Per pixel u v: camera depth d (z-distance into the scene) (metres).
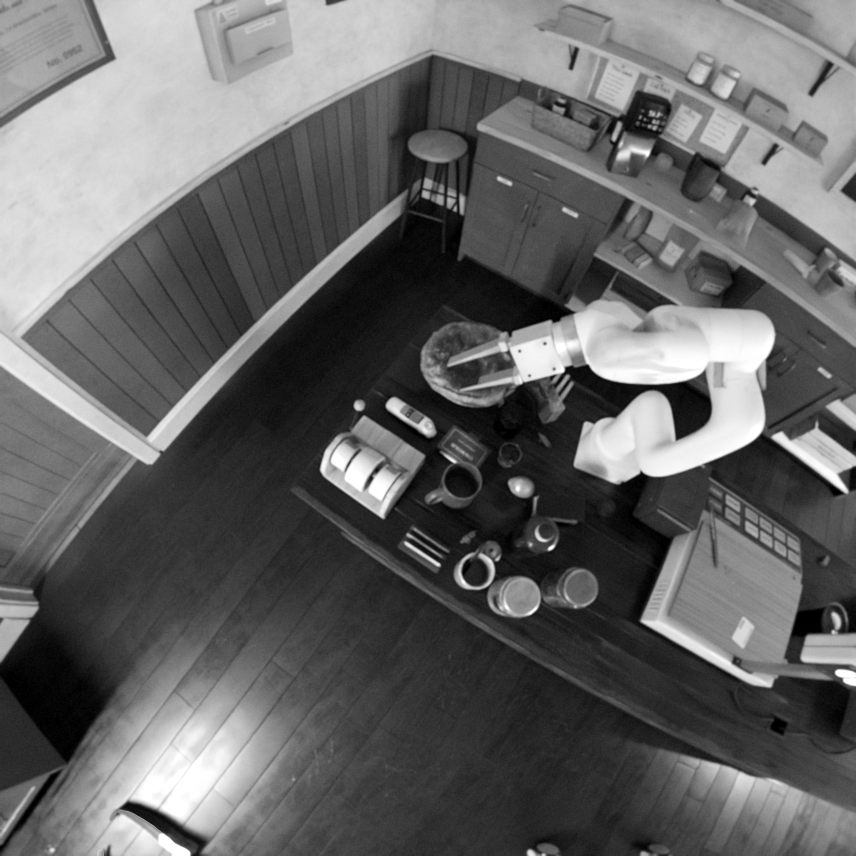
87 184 0.934
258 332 2.066
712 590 0.746
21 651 1.348
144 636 1.477
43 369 1.084
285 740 1.357
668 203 1.507
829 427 1.998
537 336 0.600
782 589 0.745
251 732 1.357
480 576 0.851
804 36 0.858
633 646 0.798
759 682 0.681
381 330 2.229
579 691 1.503
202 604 1.568
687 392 2.187
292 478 1.847
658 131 1.328
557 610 0.831
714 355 0.526
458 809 1.272
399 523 0.899
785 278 1.386
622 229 1.995
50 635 1.408
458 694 1.488
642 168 1.612
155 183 1.132
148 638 1.474
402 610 1.629
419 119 2.174
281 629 1.557
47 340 1.059
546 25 1.382
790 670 0.549
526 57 1.652
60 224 0.926
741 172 1.488
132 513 1.706
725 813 1.220
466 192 2.532
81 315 1.135
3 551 1.291
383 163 2.158
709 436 0.579
